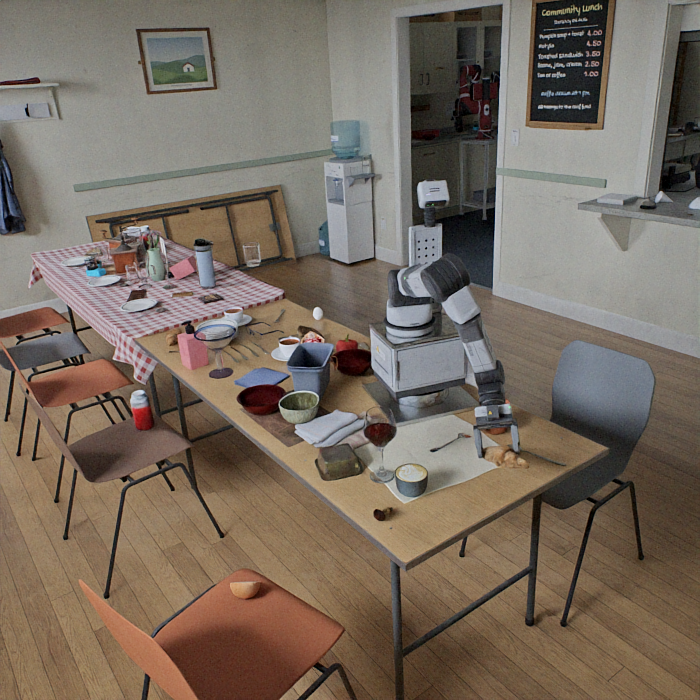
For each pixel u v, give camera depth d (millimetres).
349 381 2368
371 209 6219
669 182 4236
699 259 3892
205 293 3381
